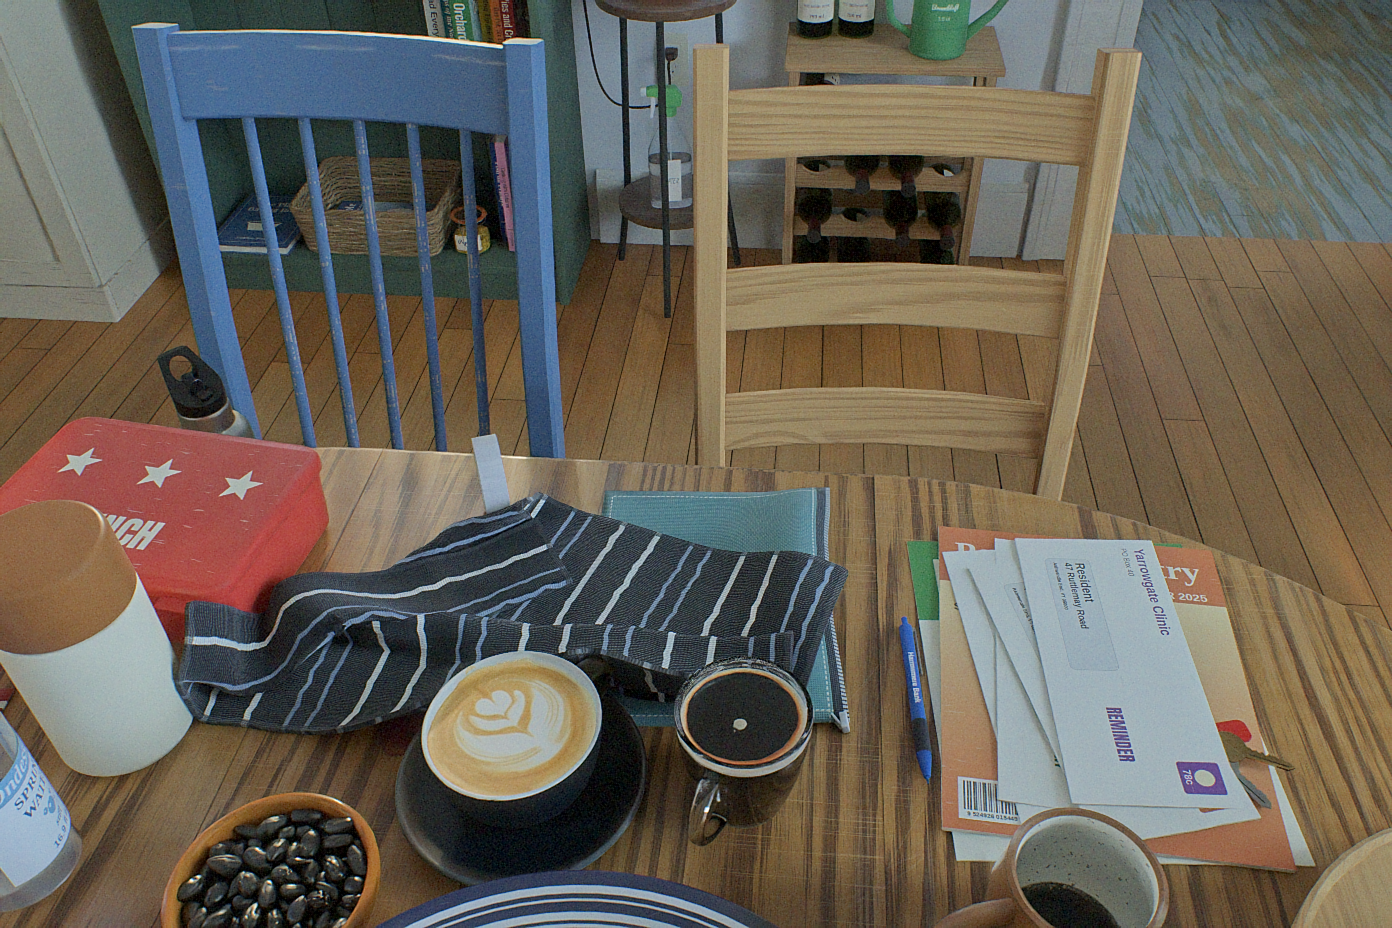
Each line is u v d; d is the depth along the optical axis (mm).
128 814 729
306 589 821
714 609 848
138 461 884
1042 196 2585
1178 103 3373
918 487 959
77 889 690
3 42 2146
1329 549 1954
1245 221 2828
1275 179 2997
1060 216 2626
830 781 742
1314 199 2910
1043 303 1143
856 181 2314
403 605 846
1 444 2216
